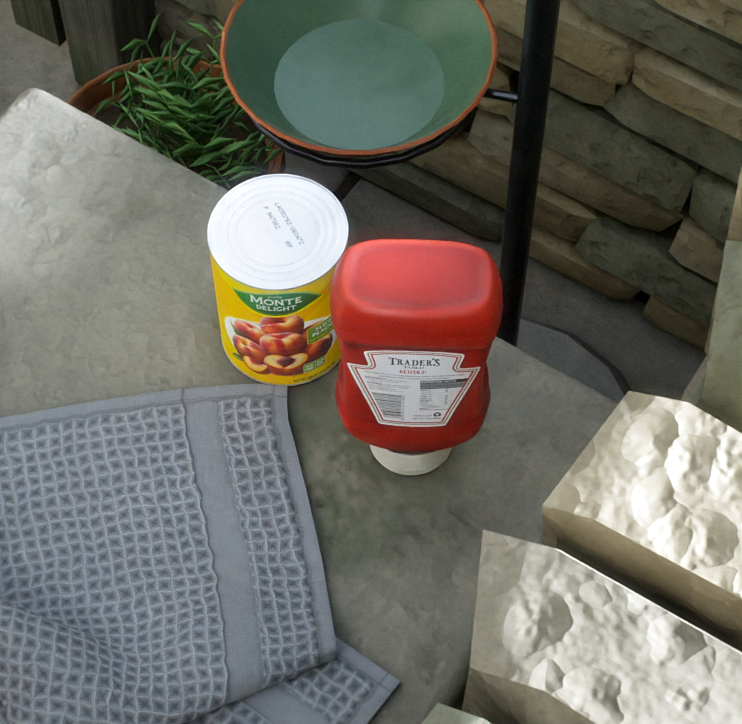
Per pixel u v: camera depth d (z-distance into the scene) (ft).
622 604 2.078
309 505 3.181
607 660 2.030
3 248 3.492
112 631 3.041
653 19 5.148
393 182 6.634
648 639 2.052
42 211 3.538
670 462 2.180
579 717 1.991
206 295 3.431
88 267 3.466
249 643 2.994
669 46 5.190
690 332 6.286
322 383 3.327
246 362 3.287
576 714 1.992
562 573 2.098
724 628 2.146
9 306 3.420
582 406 3.298
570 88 5.653
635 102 5.542
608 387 5.952
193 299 3.426
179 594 3.076
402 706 2.994
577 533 2.183
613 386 5.956
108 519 3.161
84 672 2.909
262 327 3.149
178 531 3.149
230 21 4.369
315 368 3.294
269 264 3.065
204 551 3.130
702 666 2.035
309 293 3.072
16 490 3.191
